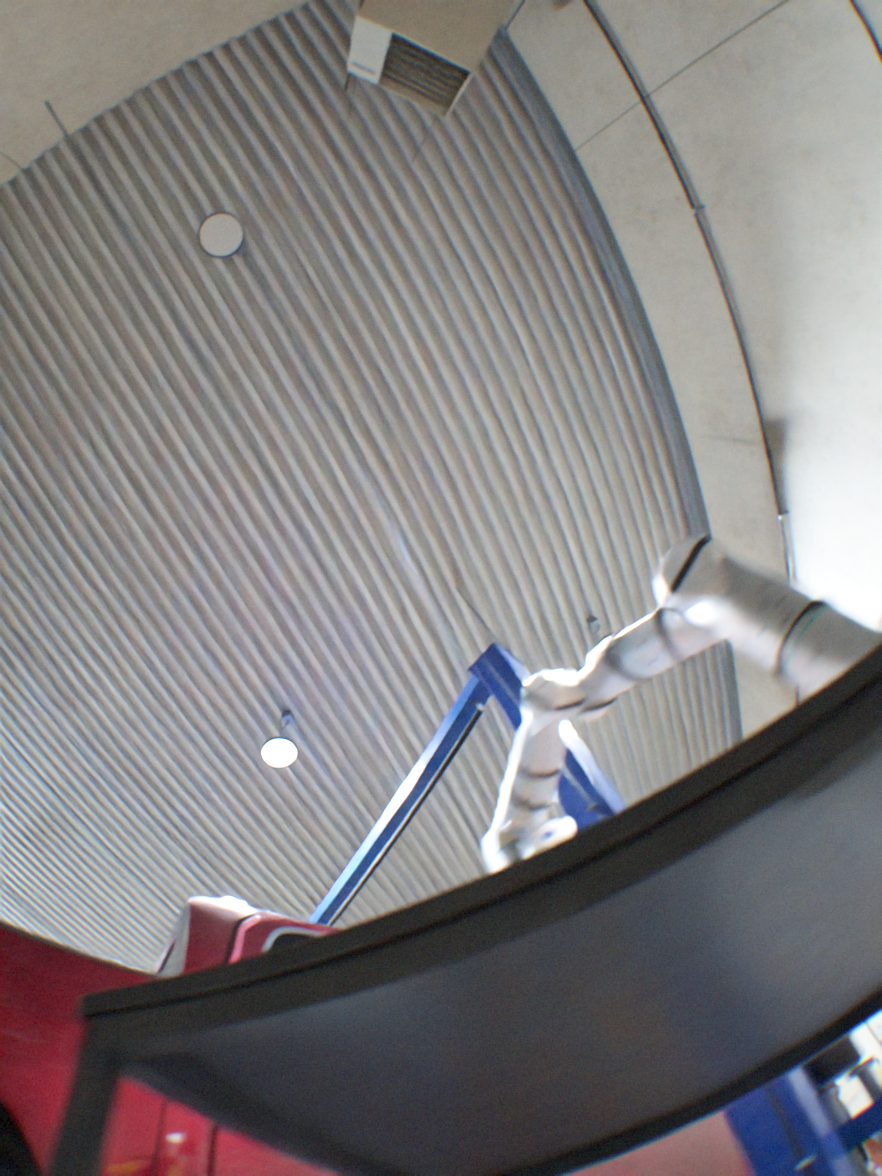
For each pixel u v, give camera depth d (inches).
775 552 146.59
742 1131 30.96
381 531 188.60
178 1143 38.50
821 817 16.59
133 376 169.35
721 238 105.51
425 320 164.40
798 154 69.84
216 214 131.94
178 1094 19.84
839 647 18.19
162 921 260.76
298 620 199.79
